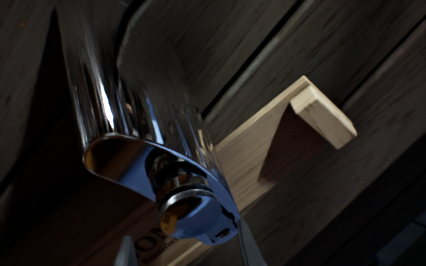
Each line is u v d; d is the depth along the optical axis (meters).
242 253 0.229
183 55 0.382
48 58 0.359
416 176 1.027
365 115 0.456
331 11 0.390
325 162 0.477
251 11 0.375
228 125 0.428
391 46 0.421
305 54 0.407
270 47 0.397
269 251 0.530
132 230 0.397
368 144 0.477
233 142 0.372
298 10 0.386
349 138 0.378
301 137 0.384
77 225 0.409
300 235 0.527
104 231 0.390
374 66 0.429
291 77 0.416
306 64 0.412
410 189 1.046
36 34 0.347
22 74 0.361
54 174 0.415
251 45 0.391
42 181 0.417
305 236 0.530
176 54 0.380
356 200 1.026
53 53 0.358
